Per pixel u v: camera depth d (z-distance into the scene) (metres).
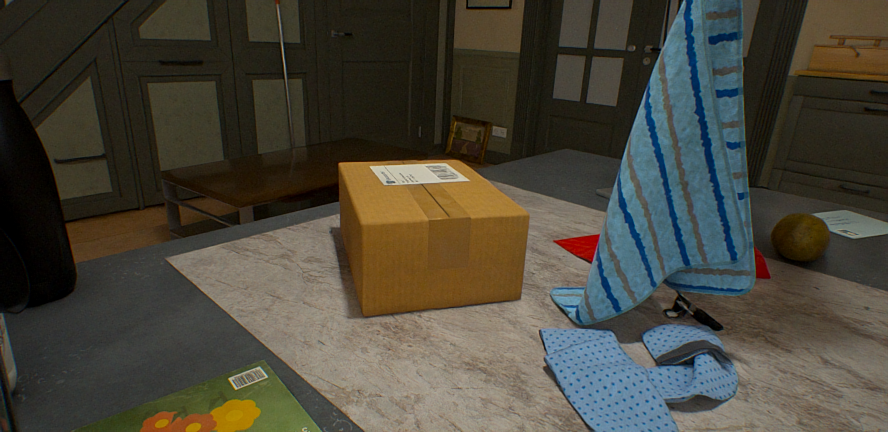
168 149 3.061
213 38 3.085
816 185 2.691
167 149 3.057
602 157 1.379
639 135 0.485
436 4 4.291
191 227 2.393
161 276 0.618
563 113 4.086
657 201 0.494
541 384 0.457
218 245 0.711
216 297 0.575
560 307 0.590
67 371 0.445
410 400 0.429
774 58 2.919
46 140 2.618
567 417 0.418
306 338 0.507
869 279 0.708
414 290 0.555
